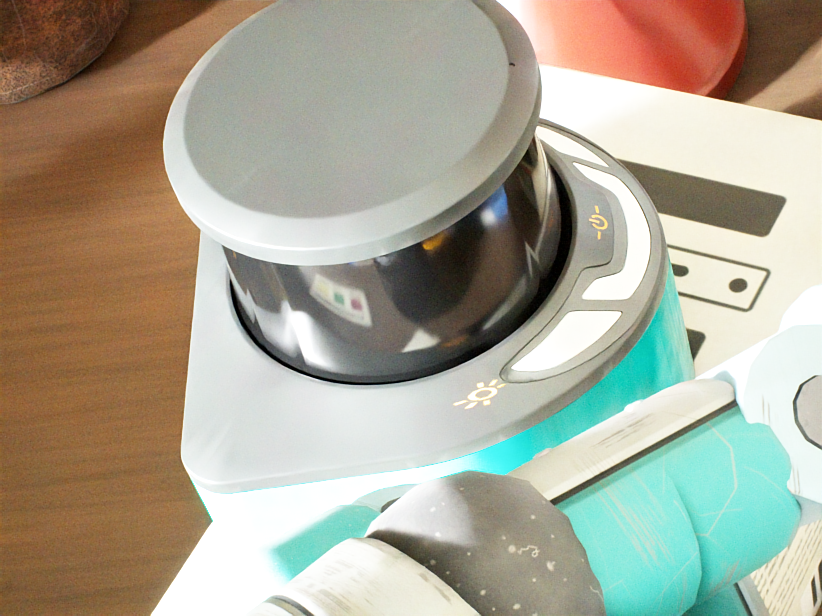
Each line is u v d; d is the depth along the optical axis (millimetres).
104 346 497
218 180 313
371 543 198
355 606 189
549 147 354
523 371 327
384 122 312
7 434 486
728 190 402
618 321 333
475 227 313
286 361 334
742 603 222
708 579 209
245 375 336
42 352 500
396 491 259
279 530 340
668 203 403
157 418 478
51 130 553
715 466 208
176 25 569
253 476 329
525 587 195
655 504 204
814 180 398
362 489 331
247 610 237
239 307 343
